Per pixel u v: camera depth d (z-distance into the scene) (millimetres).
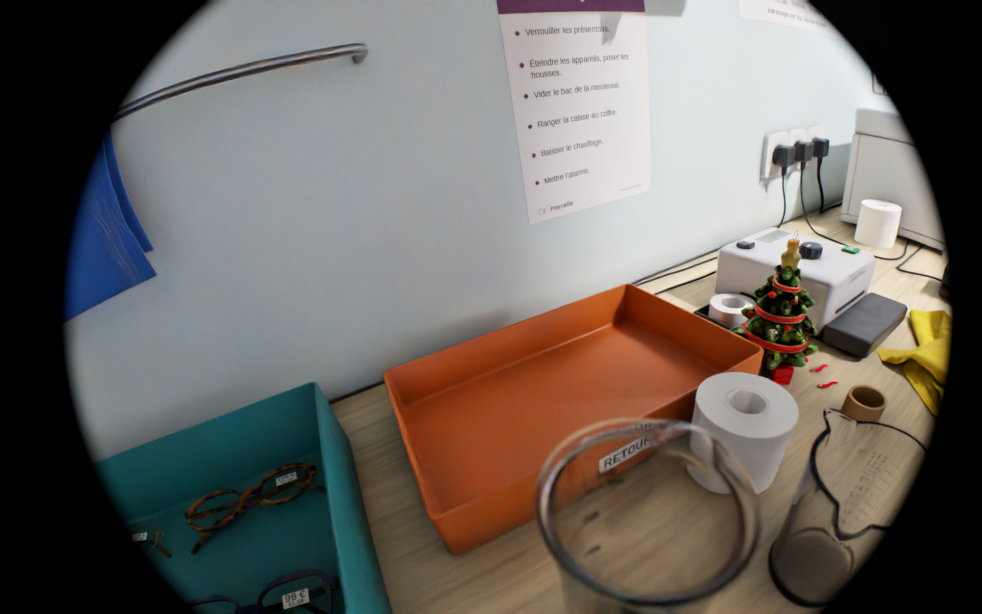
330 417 351
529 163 460
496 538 288
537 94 428
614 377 428
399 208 414
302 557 286
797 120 661
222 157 320
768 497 276
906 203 584
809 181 758
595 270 578
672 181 576
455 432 391
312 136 348
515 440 370
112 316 322
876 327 382
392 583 265
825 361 394
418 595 255
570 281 565
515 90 415
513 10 377
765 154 645
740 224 698
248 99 310
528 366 469
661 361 439
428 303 475
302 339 423
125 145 275
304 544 297
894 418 307
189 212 324
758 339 369
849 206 691
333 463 286
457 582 261
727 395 284
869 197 647
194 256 341
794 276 338
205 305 362
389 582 266
